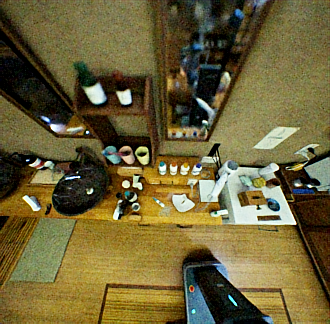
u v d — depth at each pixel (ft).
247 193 2.528
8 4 0.945
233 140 2.461
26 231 4.740
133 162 2.099
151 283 4.017
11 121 2.149
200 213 2.930
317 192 2.838
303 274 4.164
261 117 1.907
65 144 2.781
